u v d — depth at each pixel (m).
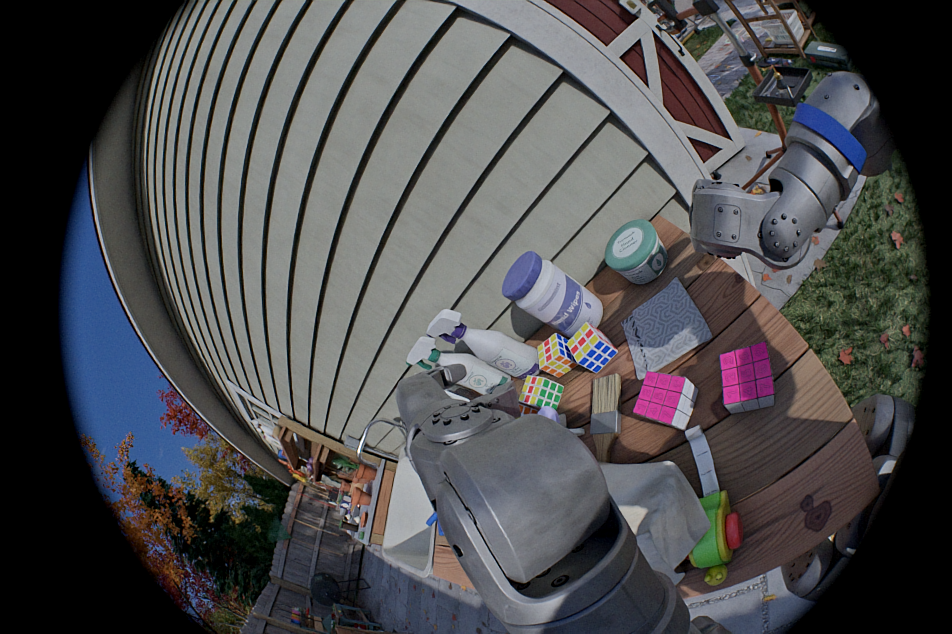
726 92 1.081
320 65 0.264
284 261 0.534
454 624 0.914
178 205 0.361
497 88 0.333
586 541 0.073
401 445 1.284
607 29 0.709
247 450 1.848
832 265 0.386
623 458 0.290
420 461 0.095
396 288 0.594
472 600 1.020
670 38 0.612
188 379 0.931
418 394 0.170
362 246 0.522
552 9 0.218
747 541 0.091
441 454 0.085
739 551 0.090
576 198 0.457
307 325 0.682
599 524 0.059
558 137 0.384
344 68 0.276
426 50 0.283
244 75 0.215
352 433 1.228
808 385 0.117
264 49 0.190
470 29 0.257
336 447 1.258
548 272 0.424
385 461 1.400
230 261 0.522
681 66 0.730
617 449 0.306
